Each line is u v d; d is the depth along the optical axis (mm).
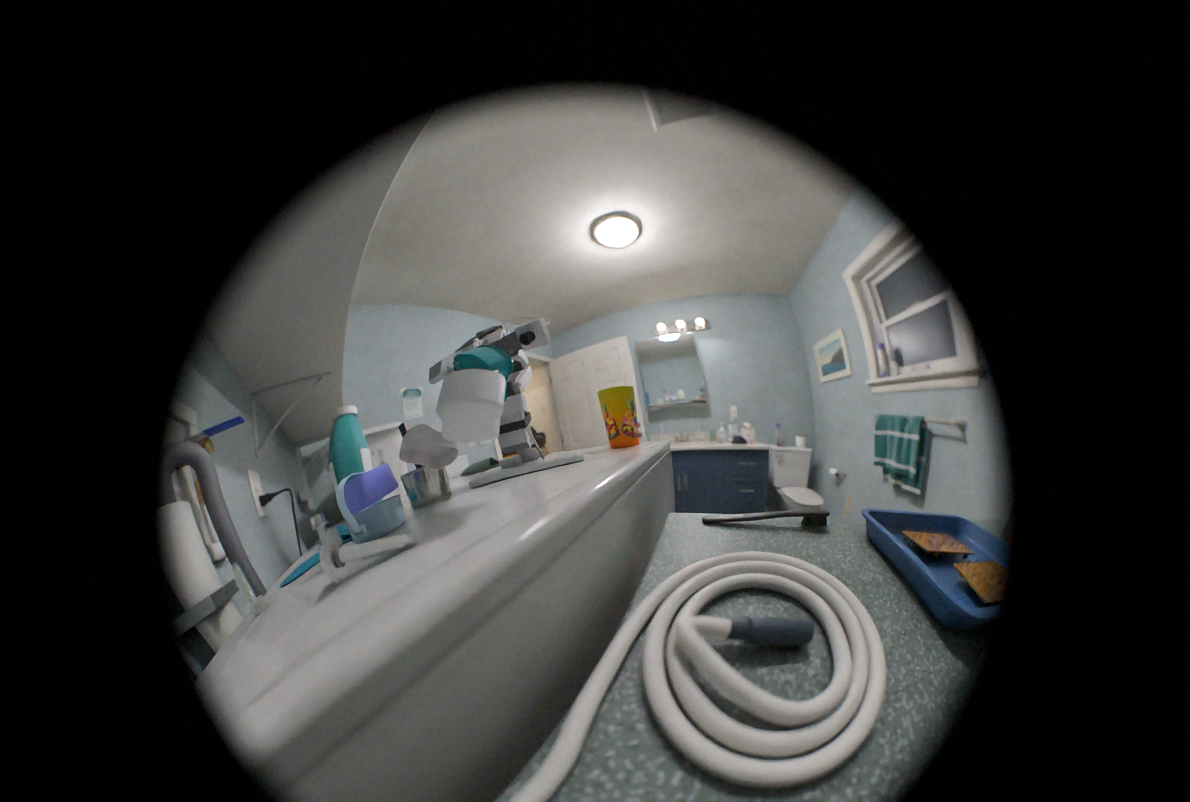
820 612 66
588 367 1970
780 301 759
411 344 840
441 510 181
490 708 61
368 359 614
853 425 587
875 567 61
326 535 56
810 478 1346
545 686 95
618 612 189
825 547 117
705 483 1558
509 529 100
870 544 81
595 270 938
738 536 186
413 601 52
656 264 830
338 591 55
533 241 551
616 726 63
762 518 186
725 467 1420
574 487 157
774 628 70
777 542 155
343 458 224
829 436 932
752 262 497
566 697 114
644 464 253
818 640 57
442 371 128
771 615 92
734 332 1220
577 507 126
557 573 108
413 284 525
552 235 525
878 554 66
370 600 51
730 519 208
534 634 91
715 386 1581
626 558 200
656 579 162
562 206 303
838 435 799
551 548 104
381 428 459
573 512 122
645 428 2111
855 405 509
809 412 1131
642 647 106
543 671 95
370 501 121
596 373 1963
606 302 1451
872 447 439
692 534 214
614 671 88
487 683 64
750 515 197
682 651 87
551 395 2336
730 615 107
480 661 63
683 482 1643
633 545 218
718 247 484
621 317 1667
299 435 292
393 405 869
